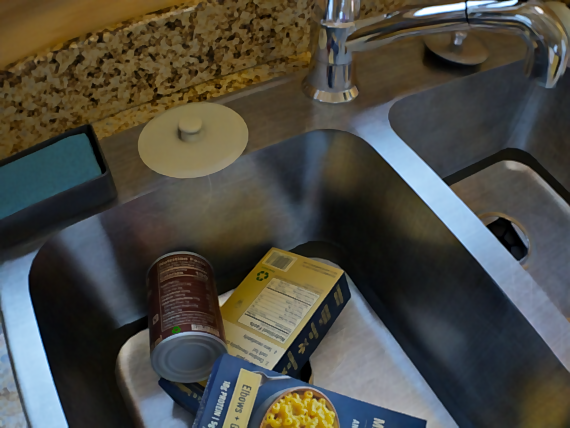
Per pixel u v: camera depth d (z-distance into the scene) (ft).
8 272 1.263
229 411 1.272
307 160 1.725
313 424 1.322
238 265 1.937
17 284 1.240
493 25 1.177
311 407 1.342
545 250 2.113
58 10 1.389
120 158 1.543
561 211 2.259
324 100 1.704
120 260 1.579
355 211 1.840
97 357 1.688
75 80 1.505
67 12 1.408
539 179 2.376
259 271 1.838
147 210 1.498
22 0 1.312
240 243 1.851
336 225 1.967
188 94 1.765
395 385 1.728
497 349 1.351
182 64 1.693
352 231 1.918
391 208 1.622
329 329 1.873
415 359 1.755
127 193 1.449
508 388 1.352
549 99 2.173
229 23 1.667
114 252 1.540
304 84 1.750
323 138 1.668
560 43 1.088
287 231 1.953
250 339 1.610
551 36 1.084
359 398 1.701
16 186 1.320
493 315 1.324
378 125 1.653
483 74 1.921
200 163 1.508
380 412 1.397
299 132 1.622
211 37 1.672
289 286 1.737
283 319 1.635
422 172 1.518
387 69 1.871
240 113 1.682
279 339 1.580
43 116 1.528
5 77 1.345
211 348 1.459
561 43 1.087
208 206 1.629
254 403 1.301
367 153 1.630
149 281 1.637
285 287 1.739
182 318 1.433
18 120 1.480
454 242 1.384
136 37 1.517
